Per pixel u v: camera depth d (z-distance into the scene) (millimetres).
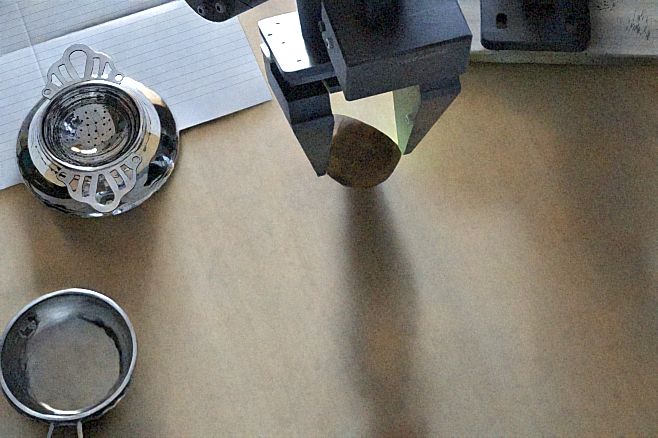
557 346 827
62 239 866
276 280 850
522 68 923
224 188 882
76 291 818
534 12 915
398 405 810
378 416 807
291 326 835
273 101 913
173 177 886
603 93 912
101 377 820
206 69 924
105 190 867
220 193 880
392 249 859
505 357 824
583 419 805
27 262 859
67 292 818
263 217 871
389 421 806
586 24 909
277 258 857
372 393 814
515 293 844
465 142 896
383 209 873
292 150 895
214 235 866
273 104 912
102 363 824
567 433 801
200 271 854
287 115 767
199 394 815
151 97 907
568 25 921
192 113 907
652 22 922
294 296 845
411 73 671
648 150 891
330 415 808
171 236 866
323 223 869
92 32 940
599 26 921
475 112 907
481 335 831
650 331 831
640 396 811
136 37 937
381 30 661
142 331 835
